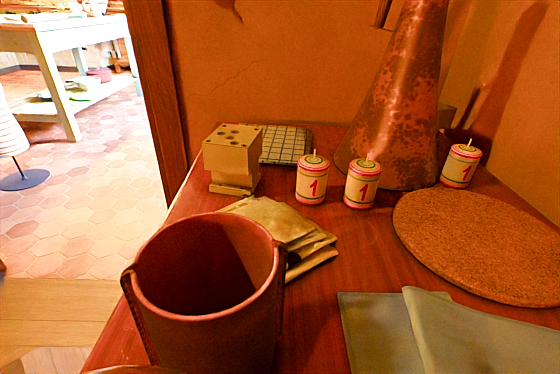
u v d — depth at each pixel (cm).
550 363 21.8
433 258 29.4
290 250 28.6
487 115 51.3
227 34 59.5
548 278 27.8
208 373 15.0
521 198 41.5
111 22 288.6
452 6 57.0
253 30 59.1
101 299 122.2
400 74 37.8
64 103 233.5
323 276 28.1
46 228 157.3
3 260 137.7
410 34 36.1
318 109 68.1
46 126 275.9
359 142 43.1
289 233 30.2
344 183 42.9
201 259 20.5
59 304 119.4
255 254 19.5
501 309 25.8
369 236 33.3
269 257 17.8
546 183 39.8
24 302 119.5
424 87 37.8
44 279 129.4
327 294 26.4
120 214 170.0
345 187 38.0
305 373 20.6
